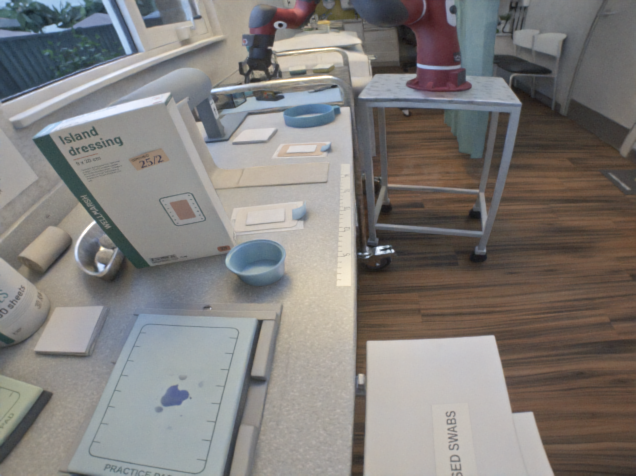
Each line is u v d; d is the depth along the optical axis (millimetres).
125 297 386
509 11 2985
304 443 231
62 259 464
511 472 201
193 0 1166
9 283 324
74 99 566
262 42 1017
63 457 231
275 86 858
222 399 246
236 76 1535
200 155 561
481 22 1275
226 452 211
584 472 722
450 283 1358
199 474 196
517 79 3425
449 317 1227
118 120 271
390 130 2657
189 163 320
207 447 213
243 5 1624
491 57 1356
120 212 350
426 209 1772
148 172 319
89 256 438
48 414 264
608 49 1965
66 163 293
